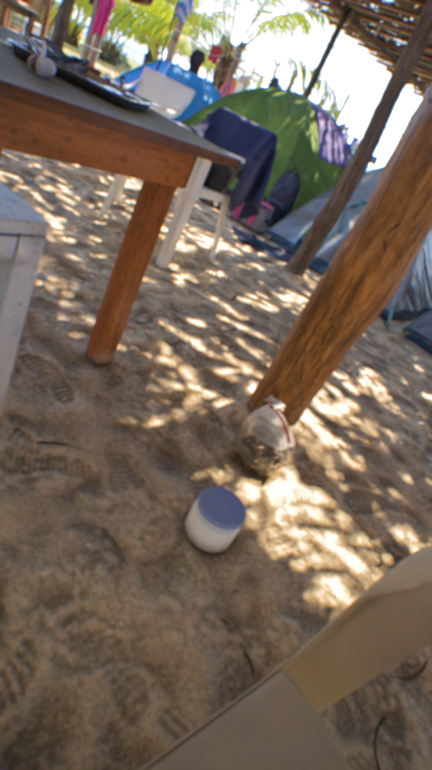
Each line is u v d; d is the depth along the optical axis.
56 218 2.571
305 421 1.834
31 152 1.007
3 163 2.975
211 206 4.447
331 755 0.459
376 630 0.506
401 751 0.948
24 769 0.699
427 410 2.514
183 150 1.180
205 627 1.001
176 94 3.469
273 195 4.430
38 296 1.821
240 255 3.473
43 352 1.545
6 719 0.738
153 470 1.313
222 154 1.277
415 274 3.738
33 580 0.932
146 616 0.966
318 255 3.962
